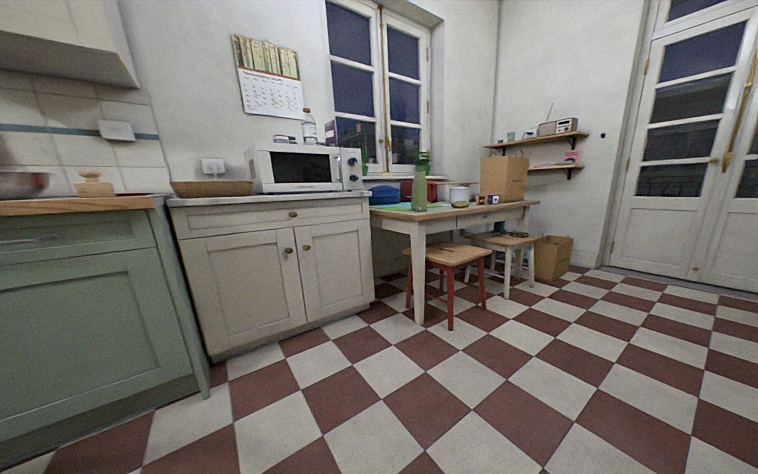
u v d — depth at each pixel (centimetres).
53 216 57.8
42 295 59.5
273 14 123.2
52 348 61.9
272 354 105.5
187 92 110.1
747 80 135.8
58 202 55.4
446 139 208.0
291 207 101.4
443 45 189.5
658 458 62.4
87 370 66.3
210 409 79.8
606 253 200.1
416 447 66.6
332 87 160.0
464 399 81.0
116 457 66.1
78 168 95.5
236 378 92.7
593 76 176.4
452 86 201.2
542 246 172.4
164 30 102.7
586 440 67.2
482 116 229.6
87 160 96.5
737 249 149.7
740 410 74.6
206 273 88.4
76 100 92.3
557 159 203.3
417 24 188.0
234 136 122.9
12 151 86.3
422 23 188.2
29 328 59.2
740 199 145.2
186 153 113.6
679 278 173.2
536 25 197.9
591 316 128.1
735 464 60.6
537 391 83.3
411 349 106.3
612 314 129.5
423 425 72.6
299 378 91.8
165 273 72.6
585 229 196.8
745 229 146.2
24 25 65.1
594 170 185.6
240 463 63.9
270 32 123.8
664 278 174.0
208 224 86.8
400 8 171.6
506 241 146.2
